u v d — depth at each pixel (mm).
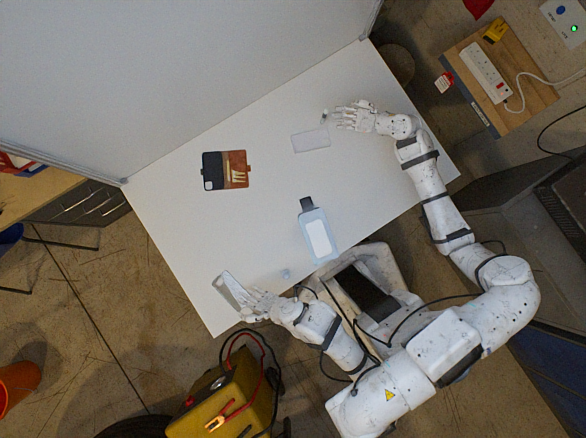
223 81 1048
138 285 1968
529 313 701
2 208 1255
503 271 760
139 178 1271
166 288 1973
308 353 1978
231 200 1279
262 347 1962
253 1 803
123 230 1990
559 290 1269
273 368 1920
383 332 955
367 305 1227
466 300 2046
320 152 1310
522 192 1286
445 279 2051
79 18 588
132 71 778
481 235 1524
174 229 1260
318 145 1309
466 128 1911
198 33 791
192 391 1661
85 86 736
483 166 1973
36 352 1913
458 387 2001
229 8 777
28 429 1879
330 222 1289
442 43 1703
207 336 1961
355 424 679
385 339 957
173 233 1259
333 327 873
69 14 572
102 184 1453
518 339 1830
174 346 1948
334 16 1089
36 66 624
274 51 1065
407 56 1760
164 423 1802
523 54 1333
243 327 1974
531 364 1875
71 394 1903
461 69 1317
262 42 980
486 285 811
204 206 1273
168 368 1937
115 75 758
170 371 1936
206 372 1899
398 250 2053
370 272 1515
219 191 1280
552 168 1324
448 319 659
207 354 1953
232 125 1303
